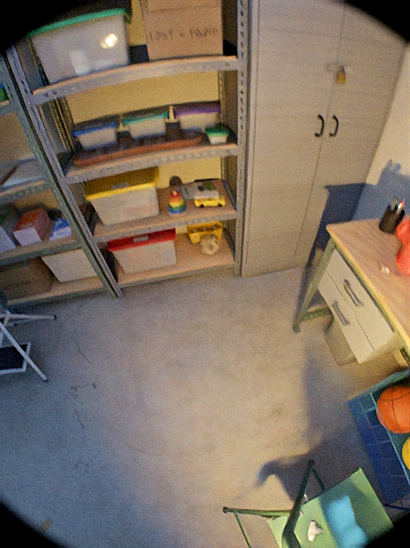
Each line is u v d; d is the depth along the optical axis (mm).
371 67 791
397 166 1042
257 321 1537
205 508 889
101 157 994
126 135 1263
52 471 971
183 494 933
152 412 1199
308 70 797
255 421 1149
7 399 1212
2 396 1222
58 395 1250
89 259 1382
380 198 1225
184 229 1885
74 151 1251
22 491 883
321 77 823
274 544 763
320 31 677
